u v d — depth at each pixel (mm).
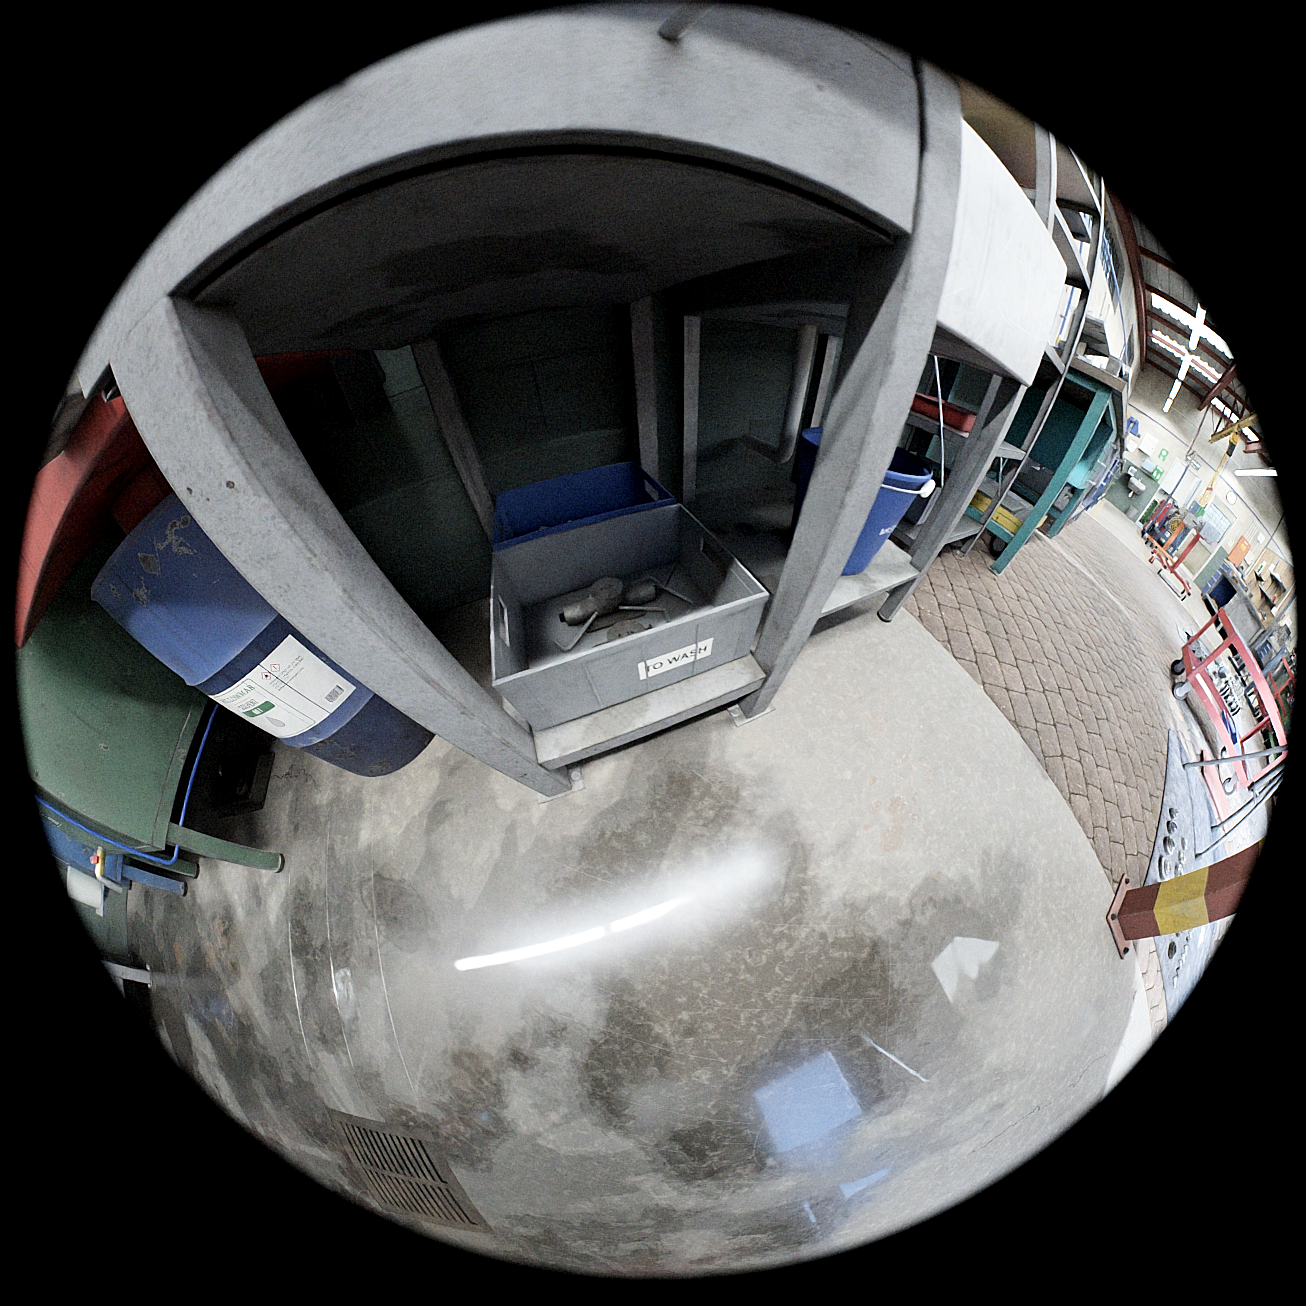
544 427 619
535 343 474
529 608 574
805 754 557
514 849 460
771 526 735
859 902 374
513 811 504
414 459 538
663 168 54
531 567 519
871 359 152
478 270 142
